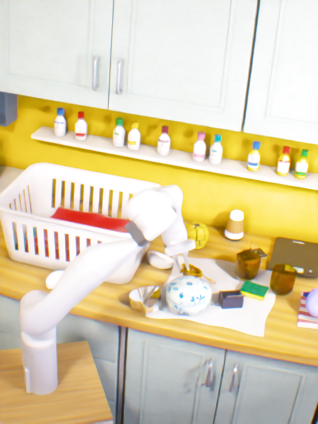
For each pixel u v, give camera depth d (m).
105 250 1.547
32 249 2.019
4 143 2.492
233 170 2.198
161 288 2.005
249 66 1.832
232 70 1.828
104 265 1.538
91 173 2.242
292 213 2.294
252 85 1.829
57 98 1.995
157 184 2.206
